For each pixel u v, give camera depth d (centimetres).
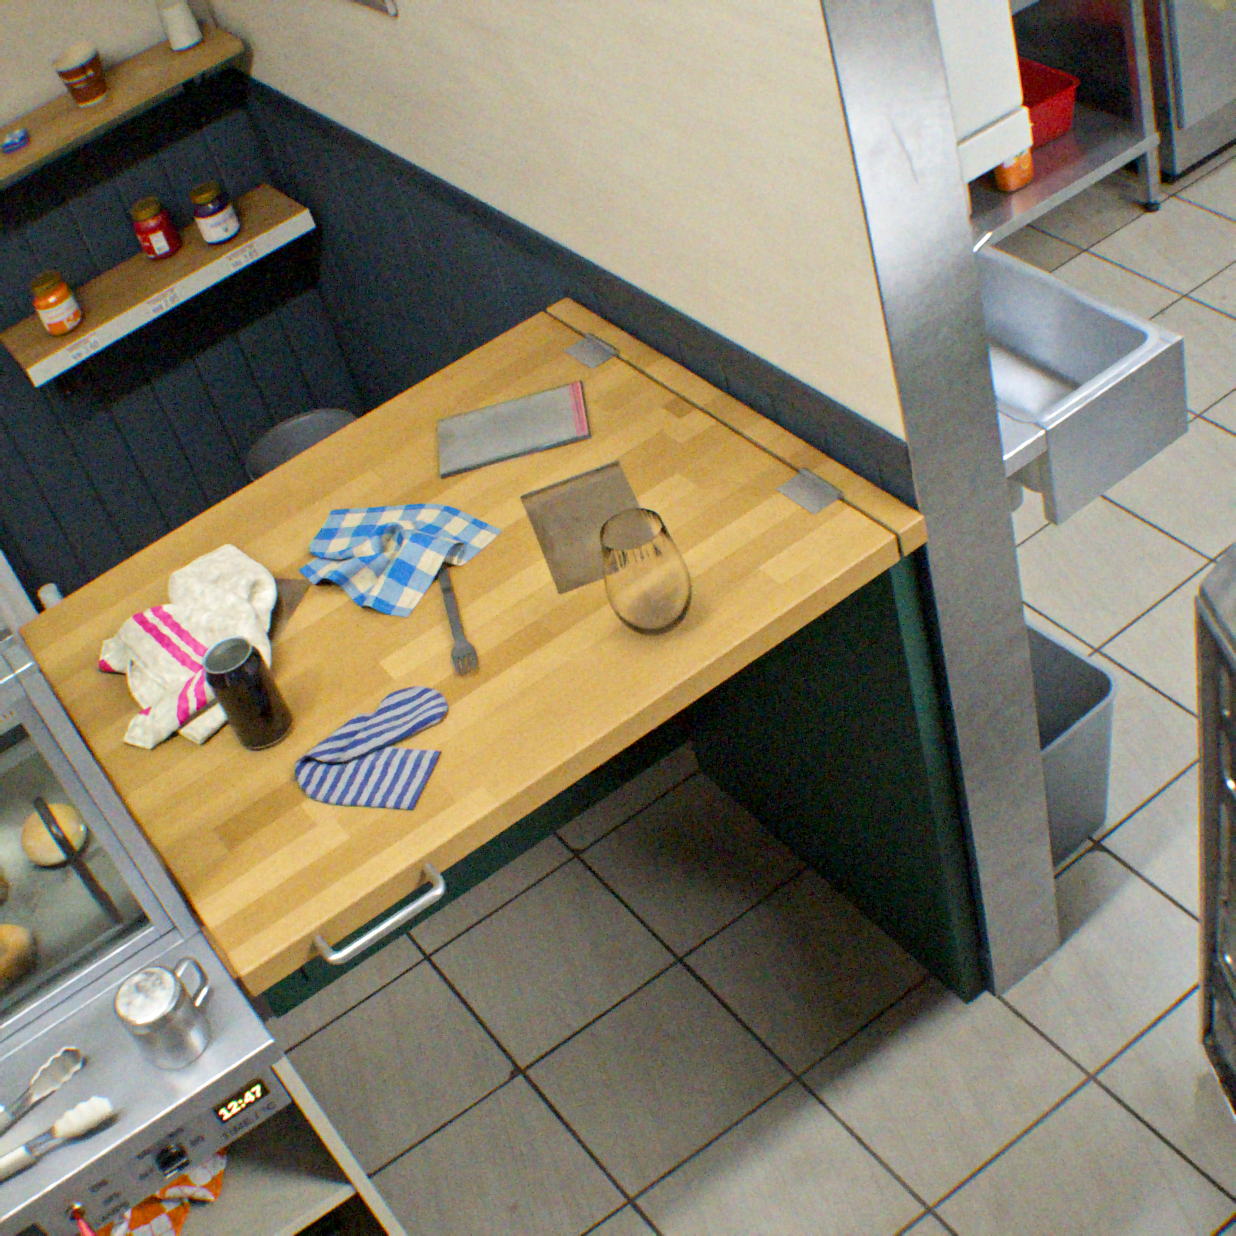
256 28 298.9
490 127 237.4
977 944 248.5
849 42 159.1
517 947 285.2
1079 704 265.6
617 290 230.5
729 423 215.5
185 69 299.6
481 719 188.5
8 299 322.1
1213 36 372.6
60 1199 163.3
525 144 230.8
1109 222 393.2
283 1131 207.7
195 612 203.6
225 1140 173.5
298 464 233.3
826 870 275.7
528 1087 264.6
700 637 189.0
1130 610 303.8
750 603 190.9
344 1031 281.4
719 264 203.6
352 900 174.4
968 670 212.8
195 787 192.3
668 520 204.7
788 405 209.2
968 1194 232.5
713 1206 241.7
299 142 315.0
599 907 287.0
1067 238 392.4
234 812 187.8
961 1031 252.0
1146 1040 242.2
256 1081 171.7
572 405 225.6
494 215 252.2
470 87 235.3
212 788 191.5
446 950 288.5
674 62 185.4
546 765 181.1
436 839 177.5
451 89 241.3
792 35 163.4
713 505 204.6
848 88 161.6
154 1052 167.4
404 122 263.9
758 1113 251.0
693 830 293.8
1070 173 374.7
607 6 190.5
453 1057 272.3
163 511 362.1
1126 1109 235.4
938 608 204.2
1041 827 238.8
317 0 265.8
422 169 268.1
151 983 166.7
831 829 263.5
